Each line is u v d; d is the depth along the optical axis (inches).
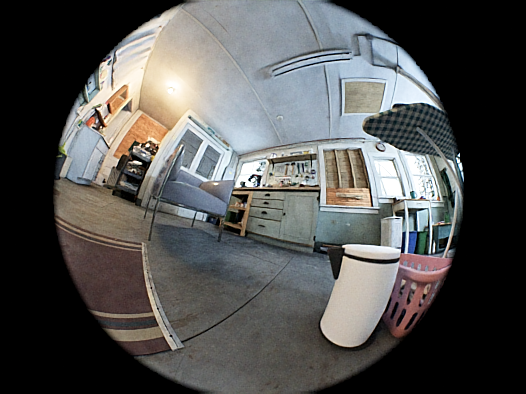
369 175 51.96
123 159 51.42
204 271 15.25
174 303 6.01
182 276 11.38
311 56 22.68
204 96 55.96
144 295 4.48
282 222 55.03
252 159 122.17
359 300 3.91
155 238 19.29
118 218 15.84
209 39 16.85
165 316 3.86
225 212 41.20
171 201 22.75
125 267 5.76
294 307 9.61
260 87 48.39
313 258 35.97
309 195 52.15
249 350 3.19
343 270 6.96
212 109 68.42
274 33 15.27
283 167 93.63
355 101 36.12
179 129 63.39
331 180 70.21
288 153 97.09
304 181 74.99
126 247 9.20
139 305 3.02
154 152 63.57
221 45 21.74
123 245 9.01
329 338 3.30
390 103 21.47
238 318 7.04
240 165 130.19
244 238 59.40
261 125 80.71
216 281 13.43
